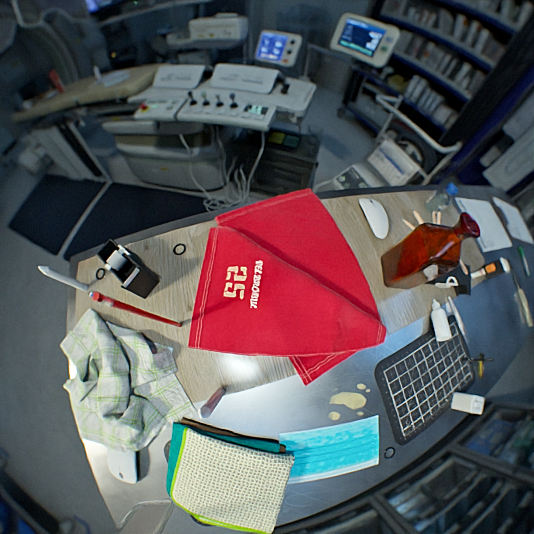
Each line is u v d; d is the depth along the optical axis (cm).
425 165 84.0
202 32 64.7
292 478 22.8
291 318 30.5
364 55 50.5
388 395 28.1
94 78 79.7
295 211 38.5
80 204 134.7
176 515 18.5
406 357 30.5
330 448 24.7
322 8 137.6
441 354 31.0
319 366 28.7
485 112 77.2
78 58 96.4
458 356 31.0
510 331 34.3
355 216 40.1
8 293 99.8
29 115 71.9
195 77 71.6
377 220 37.8
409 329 32.6
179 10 144.4
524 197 85.4
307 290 31.4
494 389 106.8
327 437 25.5
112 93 69.2
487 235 45.2
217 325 30.0
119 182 146.4
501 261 33.5
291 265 34.4
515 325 35.1
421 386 28.7
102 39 105.2
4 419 63.9
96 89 68.2
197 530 17.8
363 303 33.1
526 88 41.0
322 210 39.2
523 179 98.9
